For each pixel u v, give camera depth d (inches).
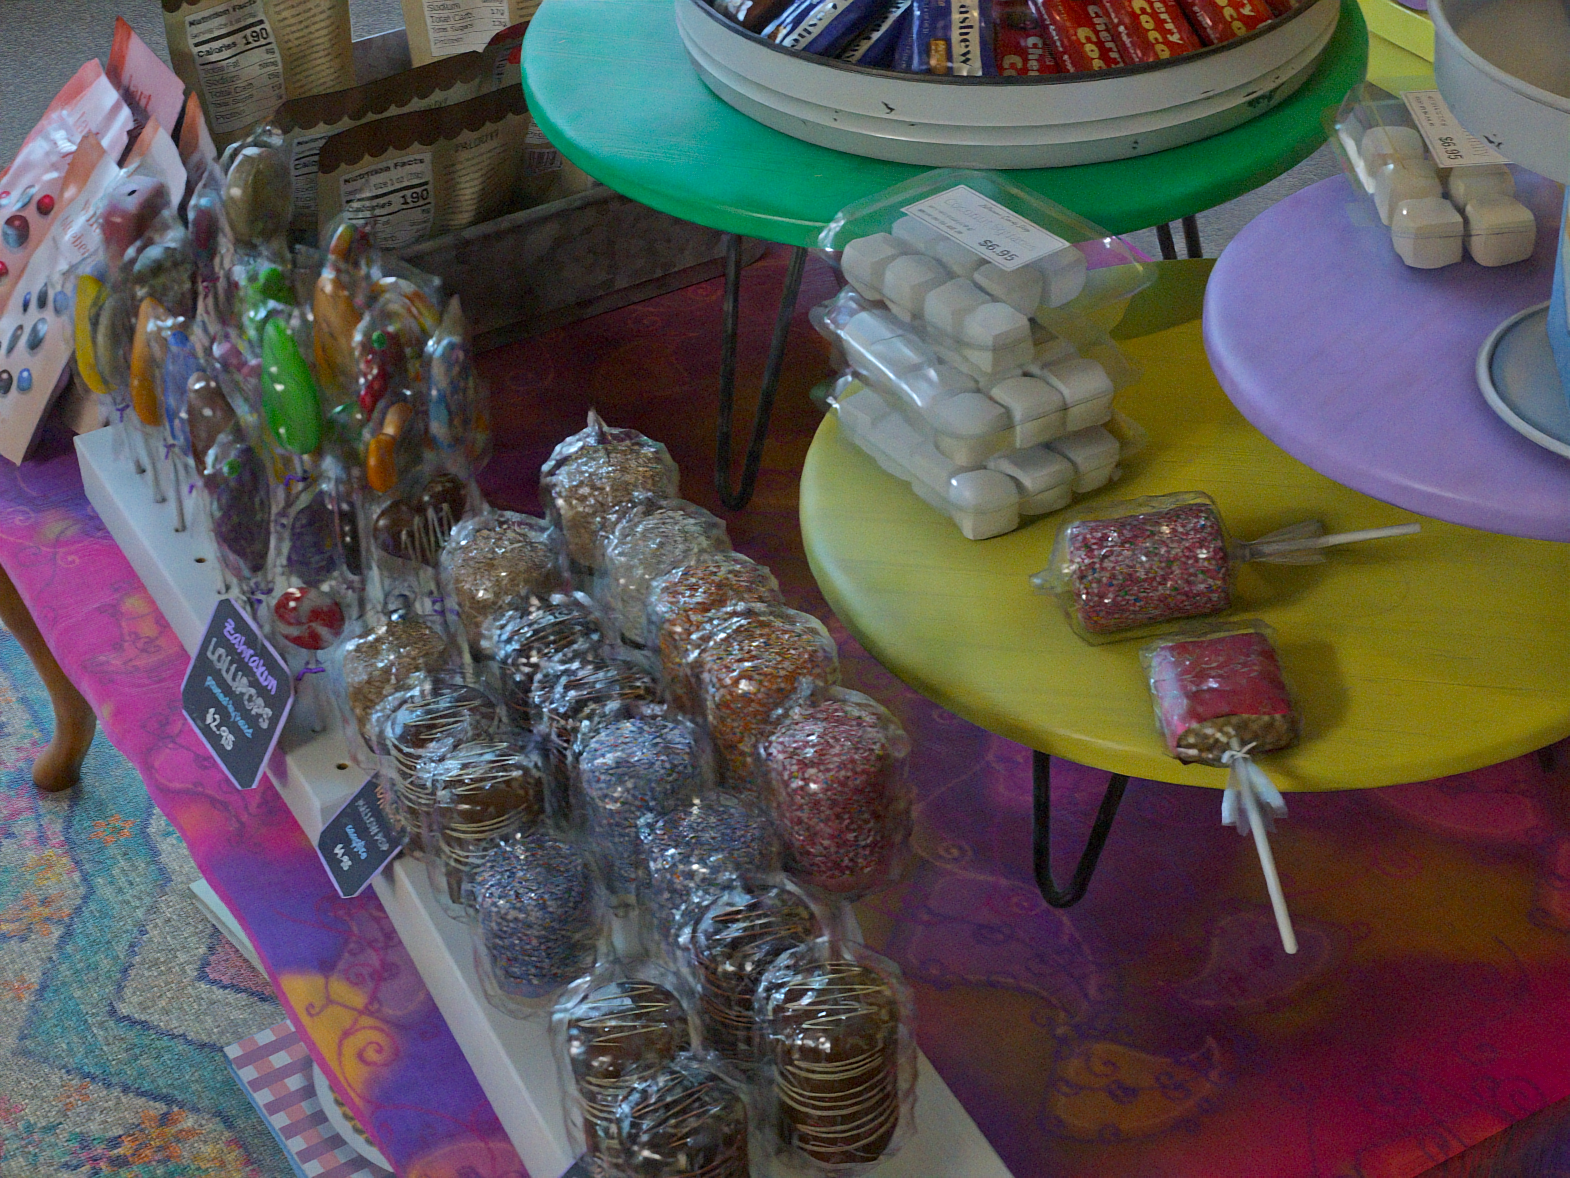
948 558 55.02
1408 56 121.05
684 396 73.67
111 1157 75.09
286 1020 76.90
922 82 59.29
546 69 65.33
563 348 75.92
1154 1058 53.74
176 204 69.77
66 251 71.03
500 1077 51.91
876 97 59.86
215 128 78.89
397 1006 55.79
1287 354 52.37
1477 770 60.16
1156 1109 52.67
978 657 52.42
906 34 61.56
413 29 82.12
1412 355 52.16
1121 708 51.01
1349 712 50.64
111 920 82.71
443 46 82.28
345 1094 54.45
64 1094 77.05
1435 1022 54.17
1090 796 60.04
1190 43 60.85
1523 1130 52.73
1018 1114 52.71
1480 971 55.25
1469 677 51.30
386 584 64.29
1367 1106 52.51
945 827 59.44
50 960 81.42
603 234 75.45
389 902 57.34
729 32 61.79
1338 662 51.83
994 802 59.99
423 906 54.47
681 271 77.73
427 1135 52.96
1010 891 57.74
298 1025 56.13
